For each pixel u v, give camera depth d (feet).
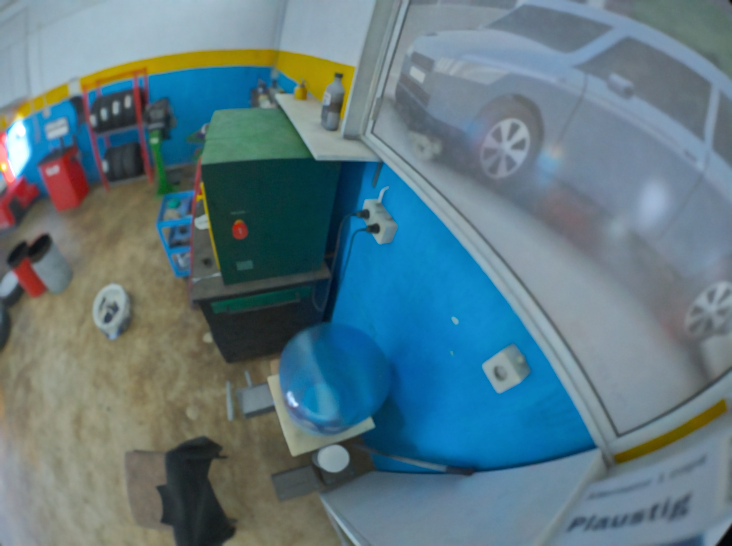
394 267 2.944
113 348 4.545
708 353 0.310
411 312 2.754
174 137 9.845
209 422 4.381
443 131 1.827
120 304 5.338
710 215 0.321
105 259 6.166
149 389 4.326
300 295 4.288
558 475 0.846
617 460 0.691
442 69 1.635
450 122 1.736
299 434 2.415
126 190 8.790
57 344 3.667
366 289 3.701
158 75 7.159
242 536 2.773
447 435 2.340
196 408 4.491
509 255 1.509
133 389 4.138
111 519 1.652
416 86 1.959
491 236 1.625
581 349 1.056
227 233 2.954
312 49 4.371
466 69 1.437
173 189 9.241
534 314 1.343
